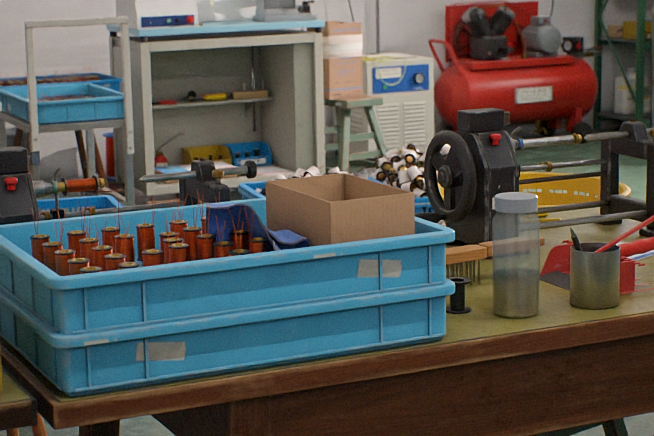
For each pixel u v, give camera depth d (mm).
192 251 2152
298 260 1963
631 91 9002
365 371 2035
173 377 1933
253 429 2010
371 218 2064
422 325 2074
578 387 2240
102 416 1886
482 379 2165
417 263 2055
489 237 2600
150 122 6995
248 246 2126
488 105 8526
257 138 7729
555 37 8690
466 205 2569
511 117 8660
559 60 8737
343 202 2041
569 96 8743
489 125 2618
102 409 1884
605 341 2198
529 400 2206
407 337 2067
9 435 3864
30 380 1959
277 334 1981
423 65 8219
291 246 2102
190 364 1935
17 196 2256
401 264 2044
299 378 1995
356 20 8576
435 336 2082
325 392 2060
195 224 2282
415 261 2053
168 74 7472
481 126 2611
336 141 8506
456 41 8734
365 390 2086
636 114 8971
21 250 1998
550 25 8691
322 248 1976
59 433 3996
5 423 1834
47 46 7852
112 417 1892
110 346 1884
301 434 2055
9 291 2067
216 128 7626
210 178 2407
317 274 1992
